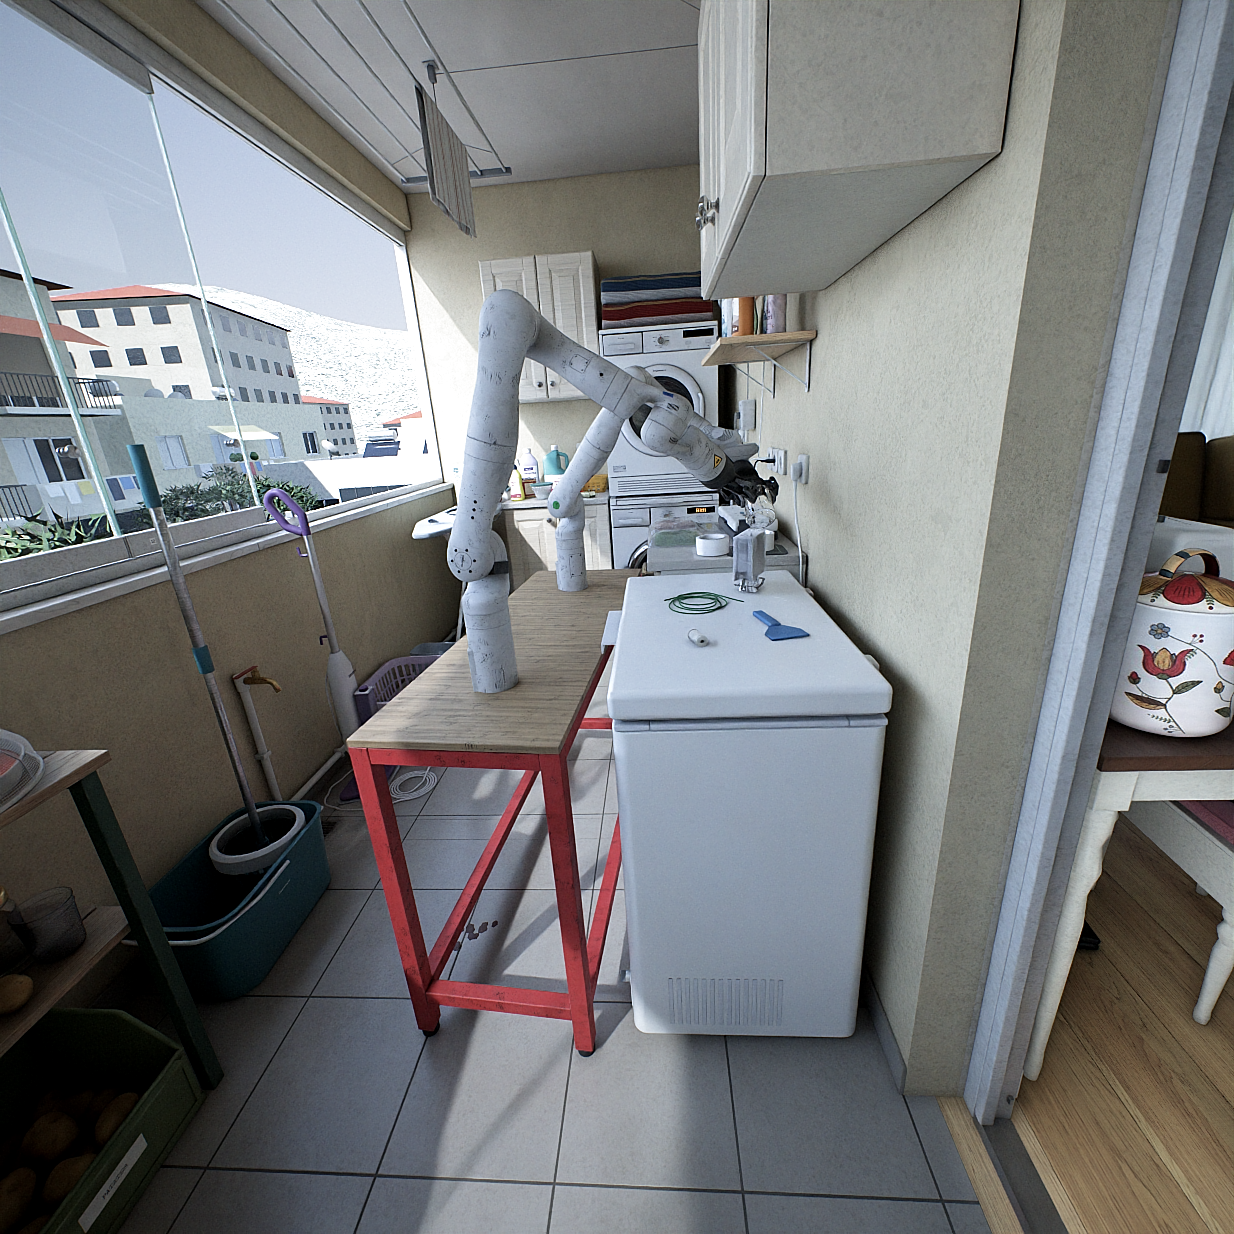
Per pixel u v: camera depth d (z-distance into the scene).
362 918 1.584
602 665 1.339
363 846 1.865
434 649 2.931
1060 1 0.575
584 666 1.260
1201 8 0.541
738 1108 1.091
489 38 1.982
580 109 2.464
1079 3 0.567
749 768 0.972
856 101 0.668
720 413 3.469
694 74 2.268
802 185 0.735
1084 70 0.584
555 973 1.387
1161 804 1.249
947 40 0.644
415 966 1.188
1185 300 0.613
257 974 1.398
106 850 0.984
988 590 0.766
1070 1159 0.987
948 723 0.862
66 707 1.280
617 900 1.587
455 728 1.031
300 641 2.114
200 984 1.350
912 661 0.979
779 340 1.474
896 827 1.077
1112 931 1.398
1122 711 0.890
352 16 1.836
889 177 0.728
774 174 0.696
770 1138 1.043
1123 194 0.615
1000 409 0.702
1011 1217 0.922
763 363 2.054
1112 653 0.746
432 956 1.297
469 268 3.301
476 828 1.914
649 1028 1.194
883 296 1.040
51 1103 1.116
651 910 1.089
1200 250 0.598
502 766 0.984
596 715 2.607
